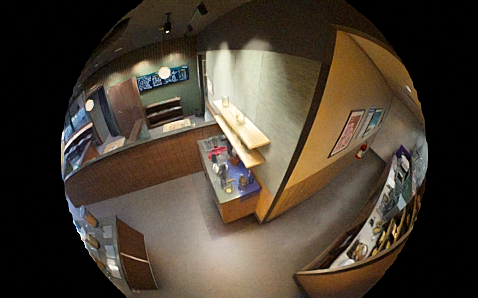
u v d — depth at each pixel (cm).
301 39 58.0
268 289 135.0
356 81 80.7
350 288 46.8
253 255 178.8
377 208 132.9
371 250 90.0
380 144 360.5
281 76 87.2
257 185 175.1
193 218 218.3
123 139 257.1
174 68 347.2
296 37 60.2
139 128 235.7
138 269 96.7
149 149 203.5
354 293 37.2
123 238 106.9
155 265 140.8
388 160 332.2
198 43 298.5
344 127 121.5
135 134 216.6
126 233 120.0
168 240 180.5
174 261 155.6
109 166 172.0
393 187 162.4
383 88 132.7
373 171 323.6
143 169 220.3
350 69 67.7
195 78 409.8
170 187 260.4
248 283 143.4
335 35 44.1
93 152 202.1
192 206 235.5
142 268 107.3
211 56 219.8
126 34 75.3
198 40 291.1
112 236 90.3
